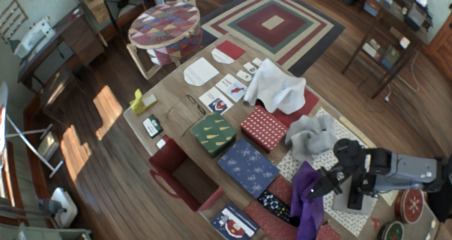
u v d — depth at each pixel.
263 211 0.664
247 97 0.819
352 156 0.406
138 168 1.460
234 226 0.608
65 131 1.605
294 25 2.196
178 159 0.698
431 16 1.509
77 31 1.416
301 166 0.688
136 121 0.831
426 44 0.852
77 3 1.413
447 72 1.901
